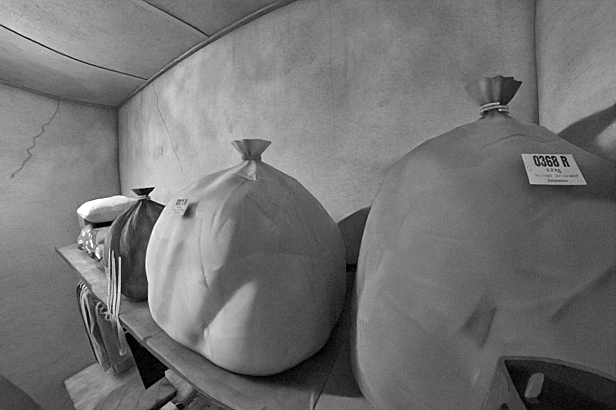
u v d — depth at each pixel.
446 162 0.252
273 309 0.348
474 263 0.206
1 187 1.042
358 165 0.837
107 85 1.247
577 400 0.060
